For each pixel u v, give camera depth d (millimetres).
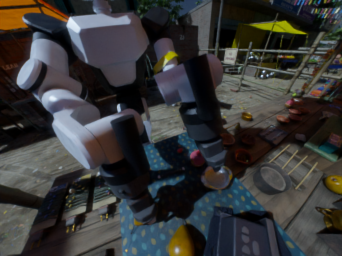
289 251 185
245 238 159
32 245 208
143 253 214
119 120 123
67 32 279
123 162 161
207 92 135
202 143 228
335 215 196
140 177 180
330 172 296
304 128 514
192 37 3830
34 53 212
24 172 1261
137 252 215
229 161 408
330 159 288
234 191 315
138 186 178
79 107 162
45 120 2108
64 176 388
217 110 152
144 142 677
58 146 1688
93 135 123
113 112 2556
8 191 307
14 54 2106
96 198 308
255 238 158
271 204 268
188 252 180
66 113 136
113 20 276
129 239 236
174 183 359
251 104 2423
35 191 1040
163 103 2685
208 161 230
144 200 194
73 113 145
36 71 163
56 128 122
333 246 174
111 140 139
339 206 227
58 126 116
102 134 130
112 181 153
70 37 287
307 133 481
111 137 139
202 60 115
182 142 515
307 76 1585
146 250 218
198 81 129
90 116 191
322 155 305
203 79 126
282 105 747
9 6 1036
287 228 221
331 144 286
